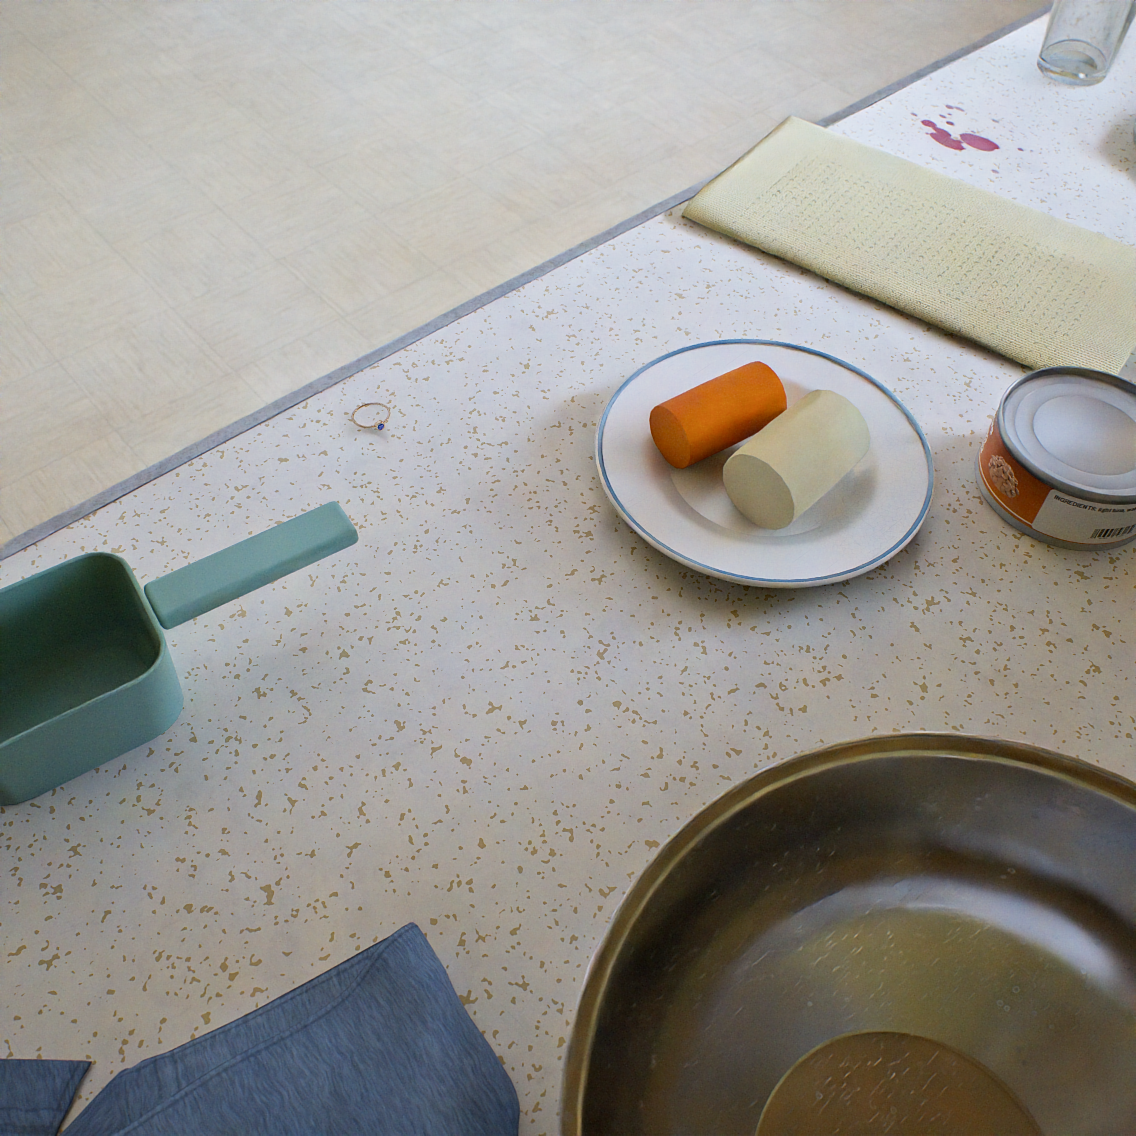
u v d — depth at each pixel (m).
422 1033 0.342
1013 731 0.434
